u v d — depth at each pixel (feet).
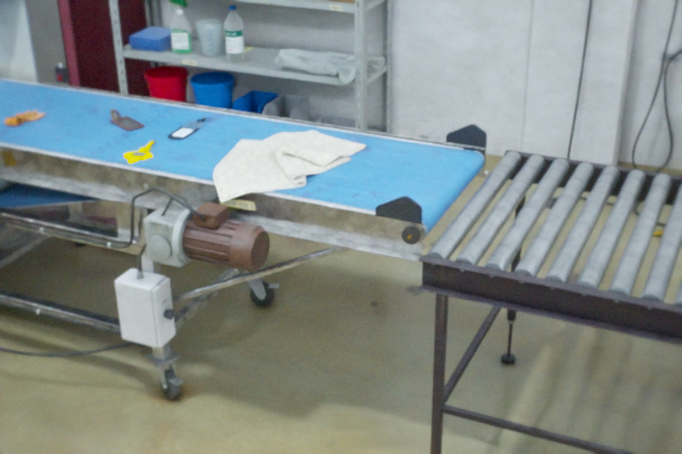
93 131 10.034
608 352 10.640
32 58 11.508
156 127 10.112
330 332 11.075
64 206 12.191
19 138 9.886
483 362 10.503
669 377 10.212
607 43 13.396
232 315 11.430
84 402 9.967
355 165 9.143
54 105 10.767
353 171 9.017
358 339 10.938
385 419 9.650
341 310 11.496
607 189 8.643
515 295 7.433
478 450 9.213
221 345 10.868
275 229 8.596
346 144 9.580
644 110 14.093
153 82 15.832
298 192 8.618
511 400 9.897
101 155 9.450
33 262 12.662
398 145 9.574
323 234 8.479
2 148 9.697
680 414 9.656
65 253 12.872
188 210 8.656
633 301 6.967
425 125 15.124
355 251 12.809
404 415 9.703
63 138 9.869
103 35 17.116
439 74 14.666
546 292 7.309
